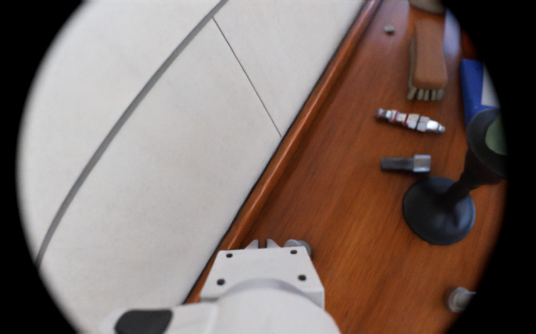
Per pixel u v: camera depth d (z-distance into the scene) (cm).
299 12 29.2
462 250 23.5
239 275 15.6
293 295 10.4
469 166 15.0
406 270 25.4
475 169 14.4
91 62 13.2
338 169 34.8
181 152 22.6
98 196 17.3
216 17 19.9
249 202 34.5
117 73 14.8
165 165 21.6
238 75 25.0
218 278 15.3
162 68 17.7
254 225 36.3
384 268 26.5
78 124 13.9
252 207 34.2
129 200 19.8
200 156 24.8
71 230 16.2
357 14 44.7
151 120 18.9
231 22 21.5
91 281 18.9
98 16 12.2
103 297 20.4
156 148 20.2
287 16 27.7
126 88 15.7
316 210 33.3
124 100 15.9
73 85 12.8
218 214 31.2
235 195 32.9
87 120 14.3
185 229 27.0
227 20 21.0
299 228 33.2
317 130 39.5
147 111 18.3
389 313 24.1
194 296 31.2
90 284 18.8
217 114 24.6
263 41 26.0
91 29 12.3
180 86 19.9
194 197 26.3
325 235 31.3
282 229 34.1
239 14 21.8
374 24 45.8
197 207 27.4
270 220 35.6
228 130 26.9
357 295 26.4
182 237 27.1
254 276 15.4
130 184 19.3
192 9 17.2
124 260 21.3
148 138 19.2
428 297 23.1
